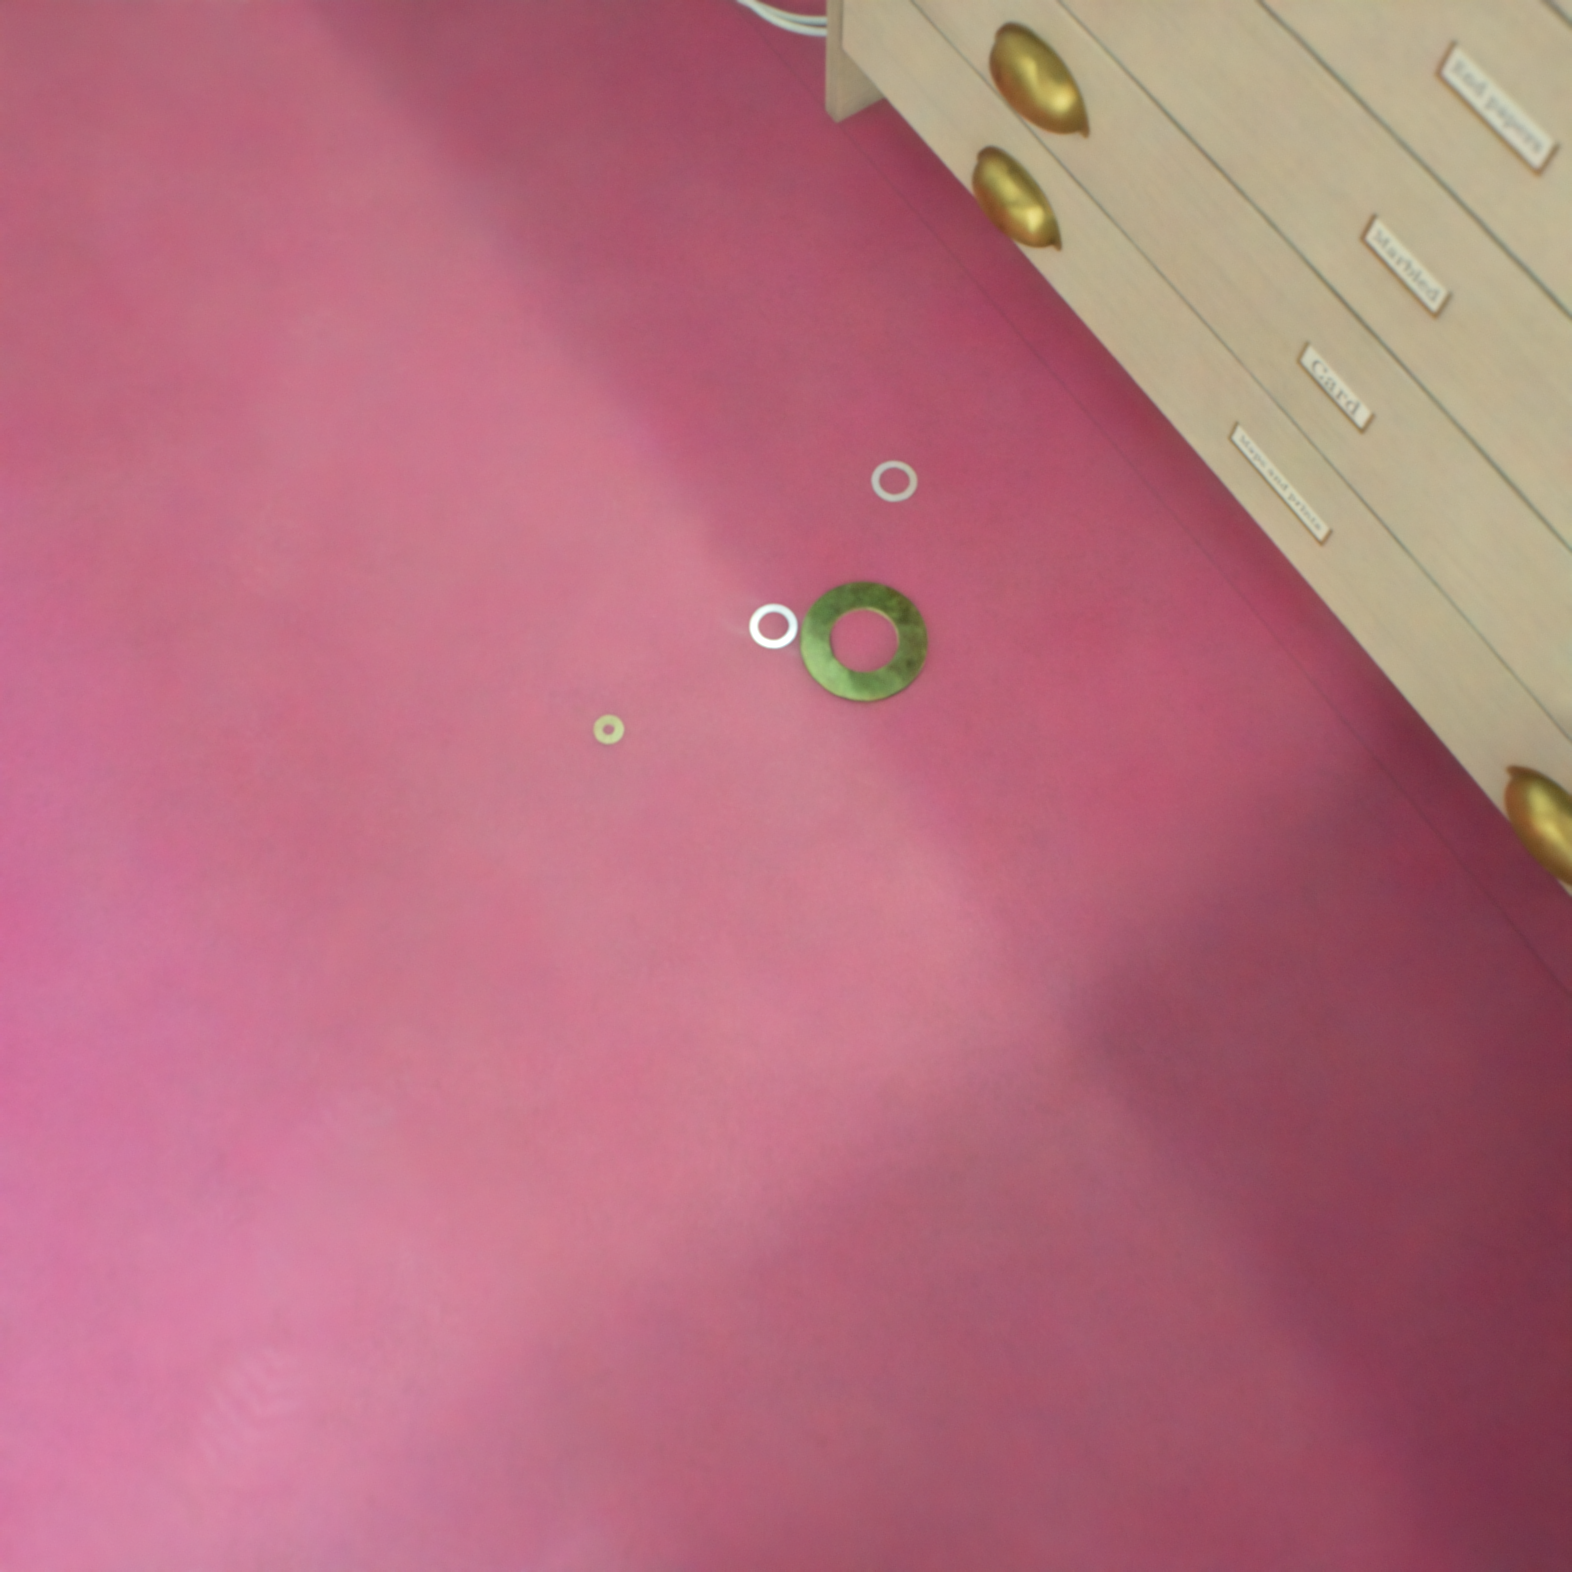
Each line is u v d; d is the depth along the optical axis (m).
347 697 1.152
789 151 1.305
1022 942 1.093
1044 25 0.968
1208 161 0.905
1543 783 0.959
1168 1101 1.058
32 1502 0.978
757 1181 1.042
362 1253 1.028
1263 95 0.829
